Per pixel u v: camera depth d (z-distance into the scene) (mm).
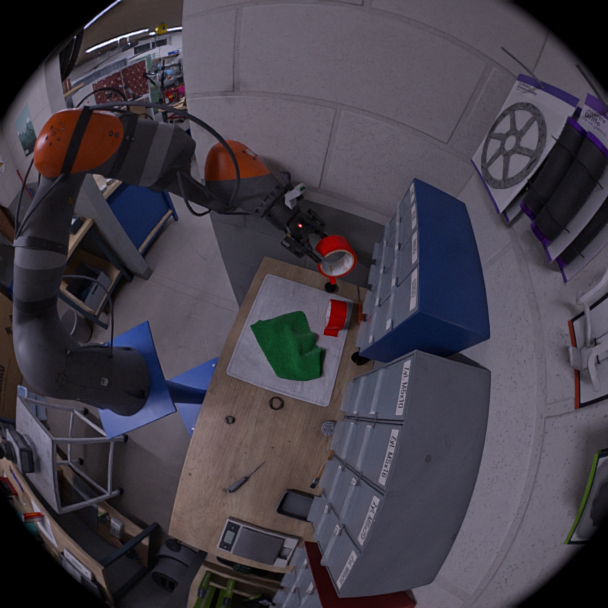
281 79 315
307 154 486
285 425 630
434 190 400
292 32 206
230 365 680
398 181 482
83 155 154
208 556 571
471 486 171
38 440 347
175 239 1906
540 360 163
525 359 187
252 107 387
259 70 296
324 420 652
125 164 235
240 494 509
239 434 596
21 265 134
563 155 76
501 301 260
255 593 322
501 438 175
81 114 105
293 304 801
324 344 755
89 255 1456
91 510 569
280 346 715
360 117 367
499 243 283
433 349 349
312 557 227
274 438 607
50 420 884
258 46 239
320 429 638
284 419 637
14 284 134
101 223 1009
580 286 117
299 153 488
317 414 657
